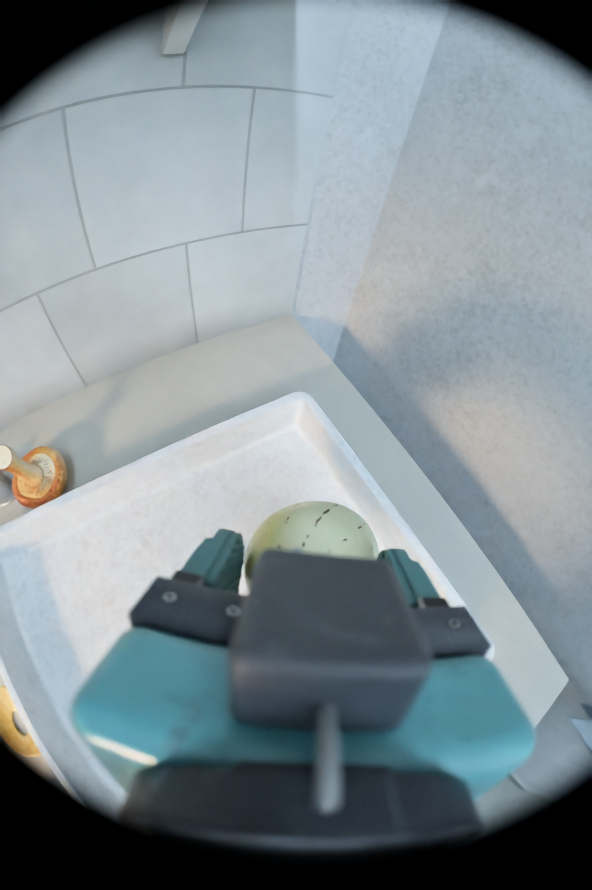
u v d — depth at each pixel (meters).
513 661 0.222
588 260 0.183
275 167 0.231
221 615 0.067
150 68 0.100
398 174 0.299
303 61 0.142
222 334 0.383
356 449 0.327
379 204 0.340
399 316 0.418
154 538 0.238
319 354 0.392
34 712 0.105
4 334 0.190
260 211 0.267
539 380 0.280
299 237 0.321
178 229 0.235
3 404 0.235
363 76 0.175
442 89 0.186
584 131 0.118
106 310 0.254
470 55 0.136
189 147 0.175
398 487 0.312
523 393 0.303
